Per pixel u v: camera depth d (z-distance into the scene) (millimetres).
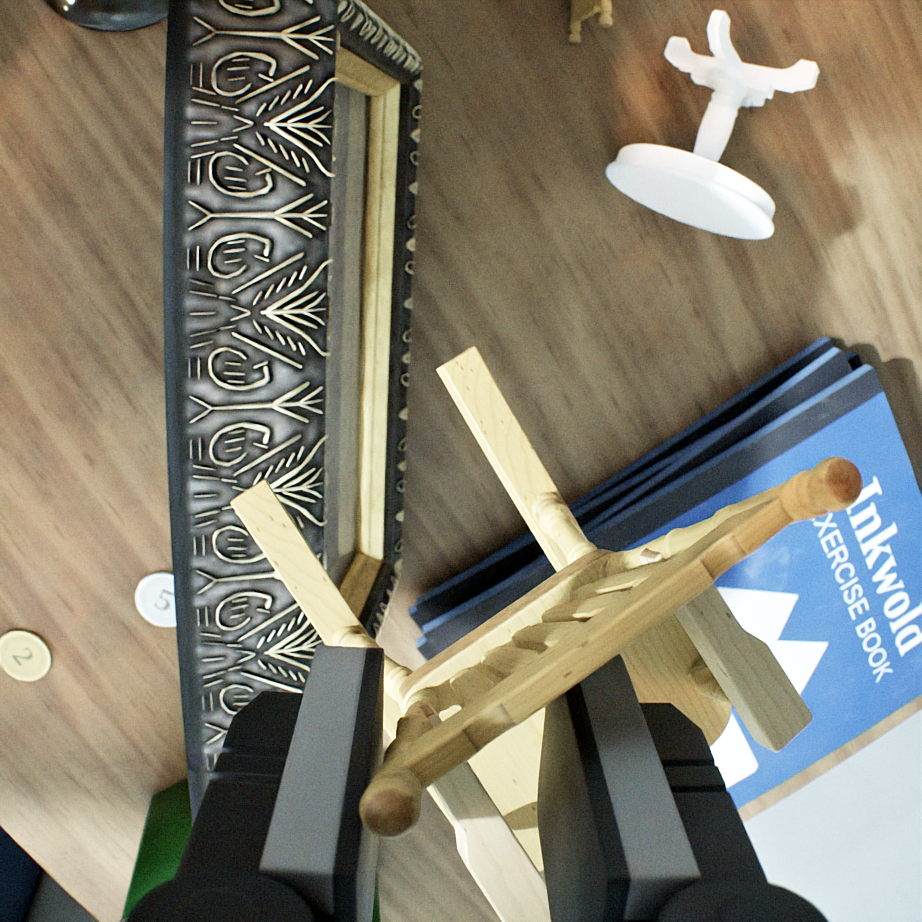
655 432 387
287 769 72
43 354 350
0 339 346
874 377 361
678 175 299
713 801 76
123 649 390
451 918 455
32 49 315
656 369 379
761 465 366
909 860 482
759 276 372
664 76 344
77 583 379
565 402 379
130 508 372
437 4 327
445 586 386
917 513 382
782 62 346
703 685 122
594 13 309
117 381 356
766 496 82
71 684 393
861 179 364
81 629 386
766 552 379
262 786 76
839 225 369
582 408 380
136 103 326
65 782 408
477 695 87
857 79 351
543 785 97
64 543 373
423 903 450
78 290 344
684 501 367
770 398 369
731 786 414
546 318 368
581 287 365
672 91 346
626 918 62
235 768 78
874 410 365
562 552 158
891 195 367
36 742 400
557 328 369
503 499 388
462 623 372
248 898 54
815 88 350
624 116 347
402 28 329
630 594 83
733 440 369
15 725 396
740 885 59
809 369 368
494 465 158
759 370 384
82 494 368
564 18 333
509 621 122
